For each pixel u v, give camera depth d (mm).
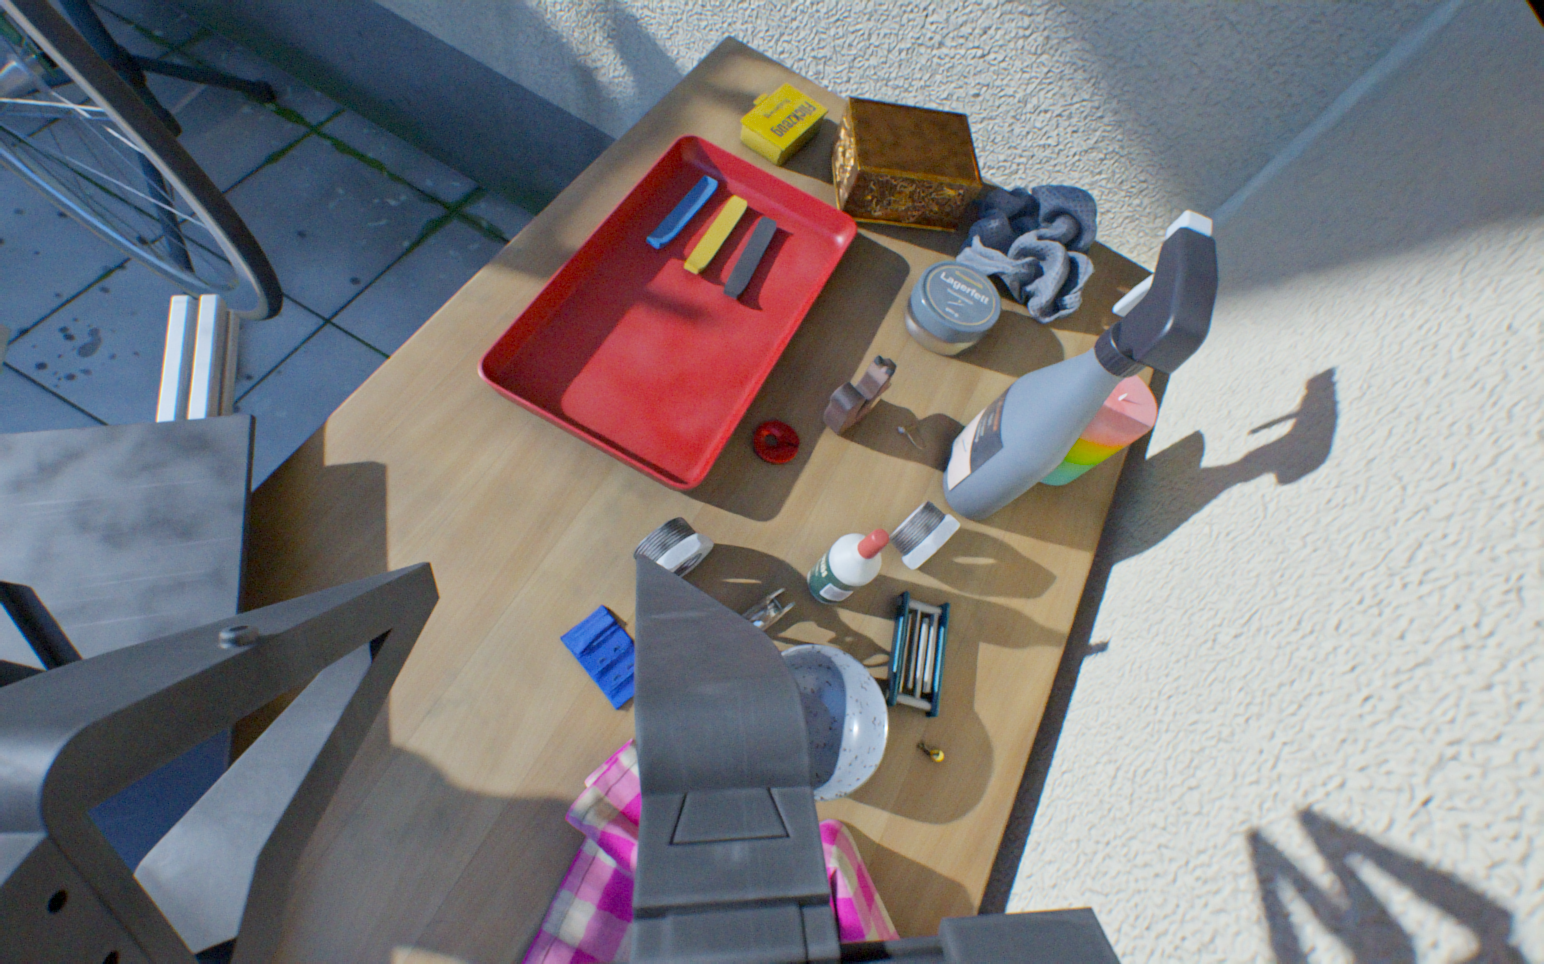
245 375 1283
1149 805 392
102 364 1241
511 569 473
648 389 545
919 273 654
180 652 89
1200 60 712
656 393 545
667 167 624
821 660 460
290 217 1434
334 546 456
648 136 657
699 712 72
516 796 420
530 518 489
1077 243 667
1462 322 376
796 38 908
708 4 931
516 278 566
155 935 79
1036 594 543
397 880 392
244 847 95
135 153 1423
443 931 387
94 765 71
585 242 556
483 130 1392
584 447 518
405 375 513
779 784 72
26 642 365
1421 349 392
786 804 70
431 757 419
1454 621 290
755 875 63
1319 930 273
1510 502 296
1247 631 396
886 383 524
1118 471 607
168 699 79
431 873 396
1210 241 363
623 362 550
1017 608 535
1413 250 447
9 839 66
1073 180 879
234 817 98
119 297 1296
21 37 732
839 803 454
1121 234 905
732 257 614
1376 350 426
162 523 408
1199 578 464
